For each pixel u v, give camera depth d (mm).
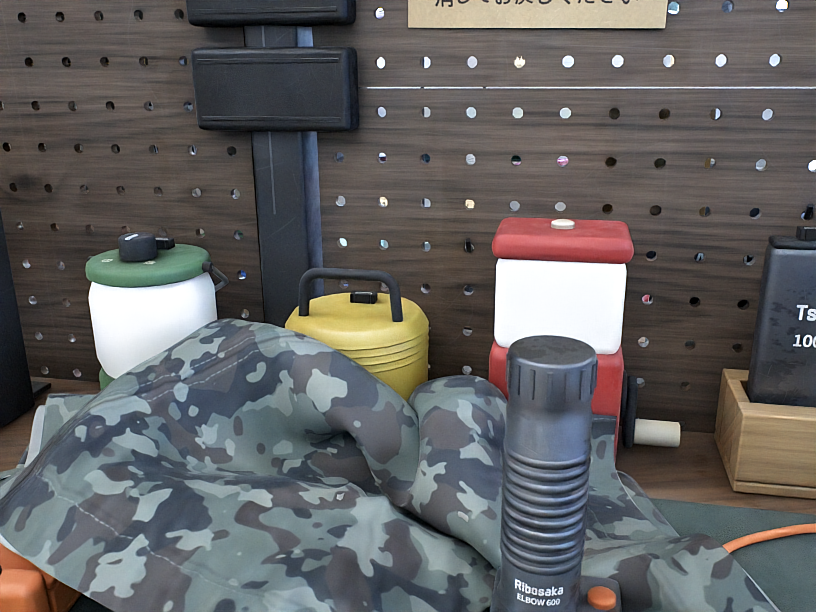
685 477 365
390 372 364
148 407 324
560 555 228
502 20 394
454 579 277
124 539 261
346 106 408
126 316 375
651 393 440
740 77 381
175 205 465
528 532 227
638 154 402
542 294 345
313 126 414
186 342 352
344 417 327
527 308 349
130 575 250
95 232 482
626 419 371
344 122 410
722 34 377
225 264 470
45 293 504
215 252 469
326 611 235
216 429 340
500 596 244
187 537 262
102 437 300
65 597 272
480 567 288
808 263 333
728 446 365
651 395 441
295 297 454
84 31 443
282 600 236
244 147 445
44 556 261
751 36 374
